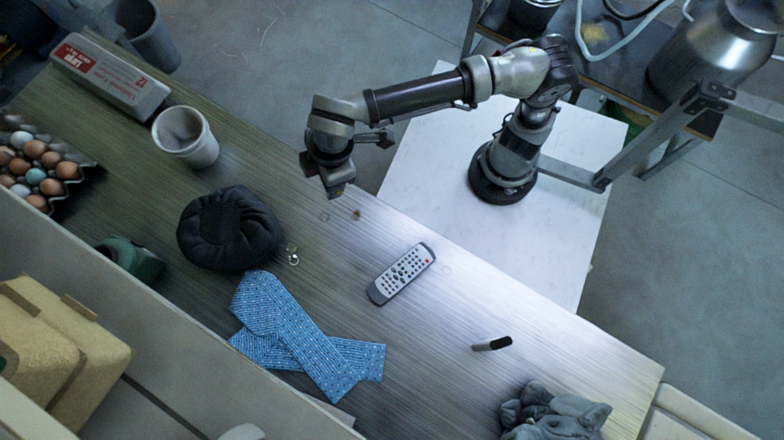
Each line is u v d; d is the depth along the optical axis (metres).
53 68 1.101
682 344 1.741
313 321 0.911
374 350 0.889
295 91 2.097
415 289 0.931
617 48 1.530
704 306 1.785
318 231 0.970
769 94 2.086
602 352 0.891
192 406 0.437
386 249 0.957
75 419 0.391
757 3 1.274
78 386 0.379
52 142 1.014
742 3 1.275
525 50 0.568
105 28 1.601
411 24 2.214
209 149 0.976
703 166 1.974
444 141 1.147
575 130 1.156
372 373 0.876
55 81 1.089
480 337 0.901
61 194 0.968
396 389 0.871
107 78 1.007
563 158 1.132
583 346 0.895
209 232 0.880
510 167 0.971
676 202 1.922
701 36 1.362
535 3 1.533
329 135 0.557
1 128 1.044
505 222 1.080
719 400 1.678
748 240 1.869
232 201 0.890
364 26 2.211
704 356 1.727
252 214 0.873
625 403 0.862
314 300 0.924
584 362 0.885
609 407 0.700
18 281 0.425
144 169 1.016
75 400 0.383
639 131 1.785
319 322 0.911
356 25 2.213
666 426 0.877
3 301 0.354
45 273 0.478
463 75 0.550
